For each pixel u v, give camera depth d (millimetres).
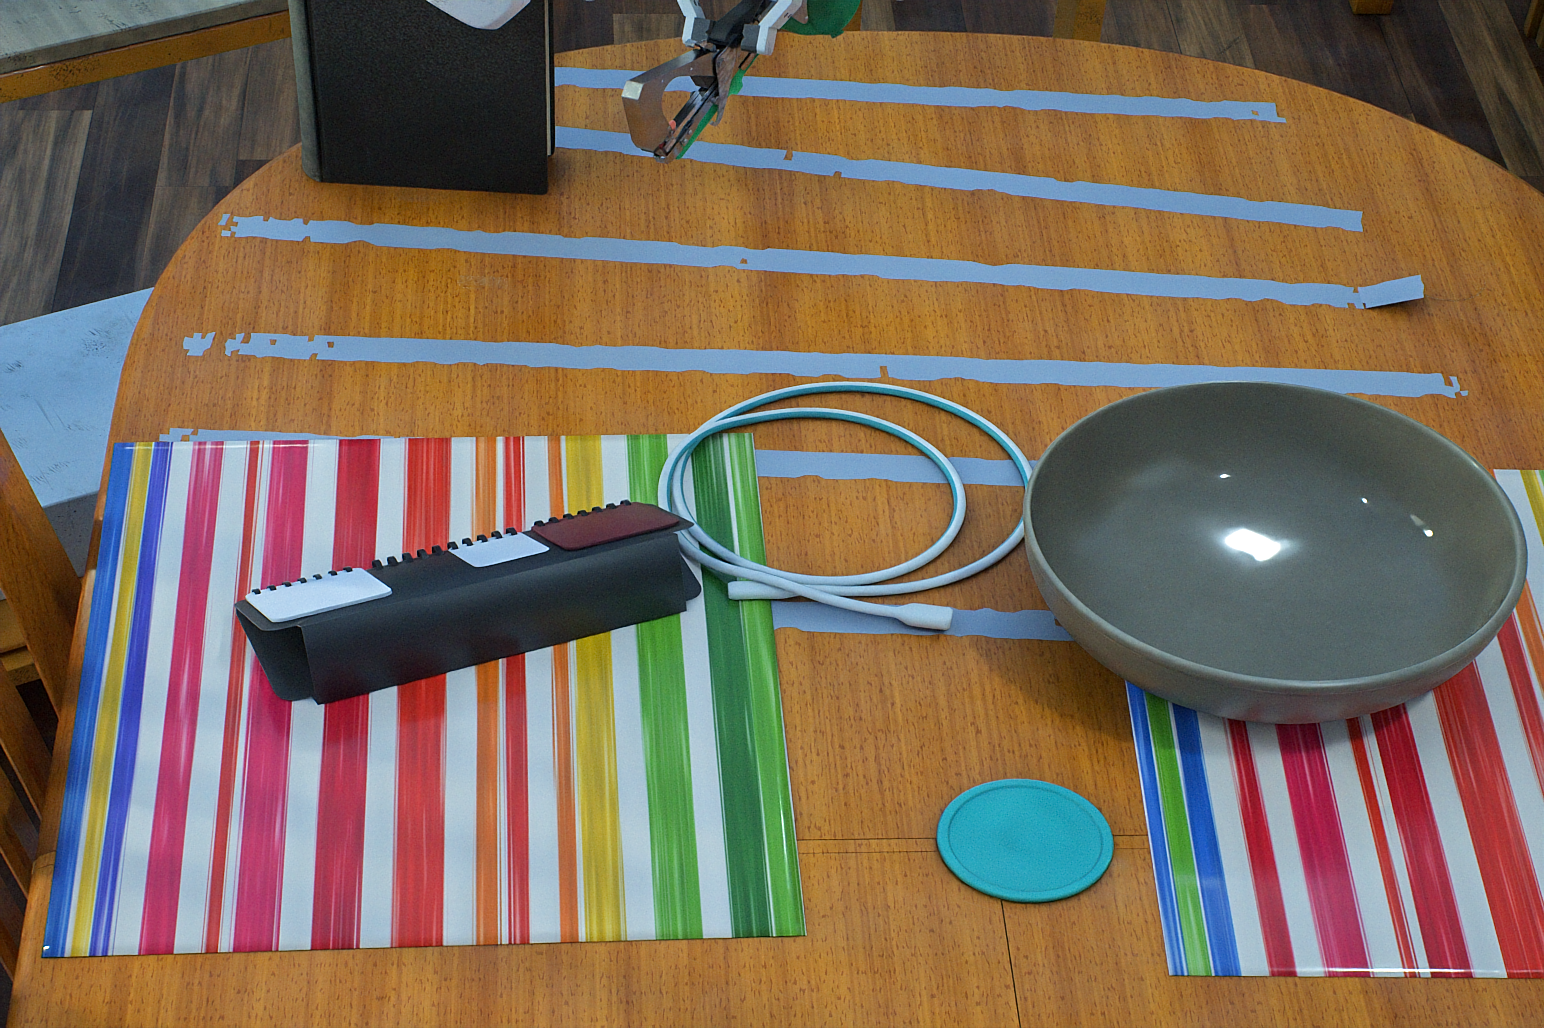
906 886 1414
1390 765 1485
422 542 1582
